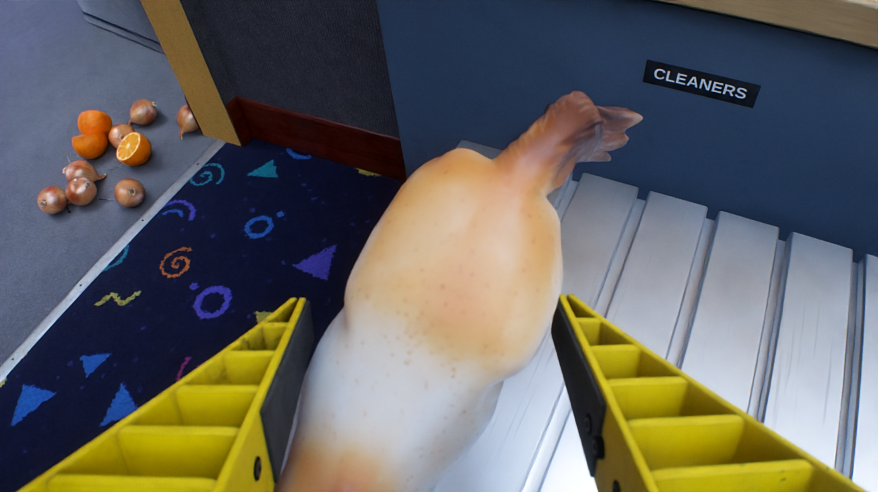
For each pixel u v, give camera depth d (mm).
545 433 343
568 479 319
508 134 594
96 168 1691
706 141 495
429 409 137
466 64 551
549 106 162
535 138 148
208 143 1716
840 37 368
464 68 556
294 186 1571
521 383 357
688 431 107
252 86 1544
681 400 121
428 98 606
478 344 131
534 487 329
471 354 132
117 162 1699
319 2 1224
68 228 1543
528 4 475
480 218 137
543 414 343
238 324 1308
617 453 106
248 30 1386
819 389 337
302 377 146
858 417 324
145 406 111
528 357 137
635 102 499
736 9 388
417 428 138
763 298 380
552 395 350
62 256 1480
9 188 1672
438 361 132
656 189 560
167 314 1339
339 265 1392
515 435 337
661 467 111
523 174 143
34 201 1625
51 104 1933
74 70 2059
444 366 133
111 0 2000
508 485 319
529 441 334
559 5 464
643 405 121
